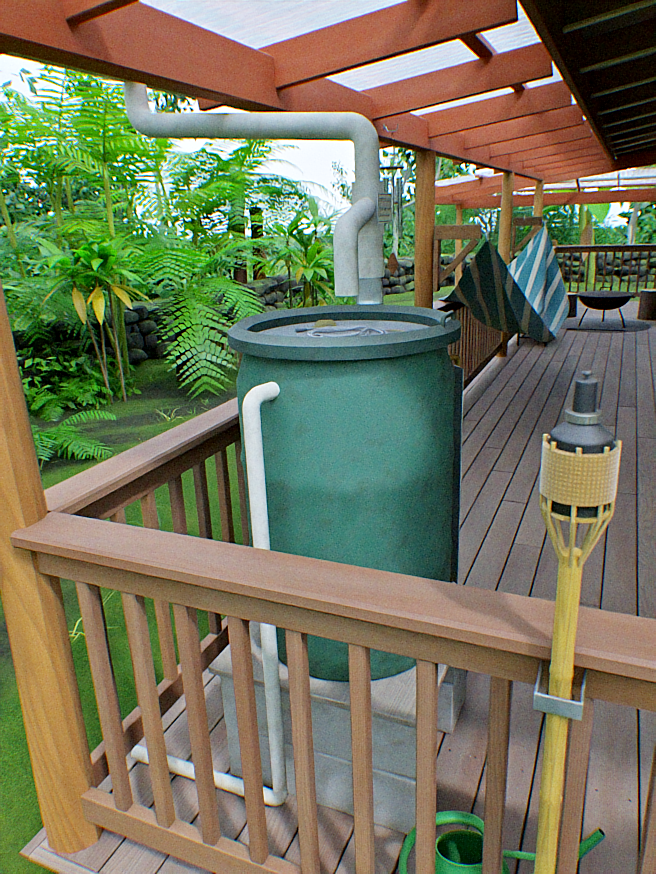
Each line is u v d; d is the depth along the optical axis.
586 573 3.031
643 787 1.907
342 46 2.221
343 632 1.230
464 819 1.485
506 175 6.973
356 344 1.454
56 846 1.772
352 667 1.249
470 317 5.842
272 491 1.650
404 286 14.592
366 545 1.618
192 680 1.436
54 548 1.410
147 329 8.698
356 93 3.016
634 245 11.127
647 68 4.365
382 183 2.046
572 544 0.902
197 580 1.273
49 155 6.676
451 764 2.012
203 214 10.183
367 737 1.295
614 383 6.250
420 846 1.319
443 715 2.115
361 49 2.200
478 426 5.155
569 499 0.870
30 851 1.784
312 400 1.515
